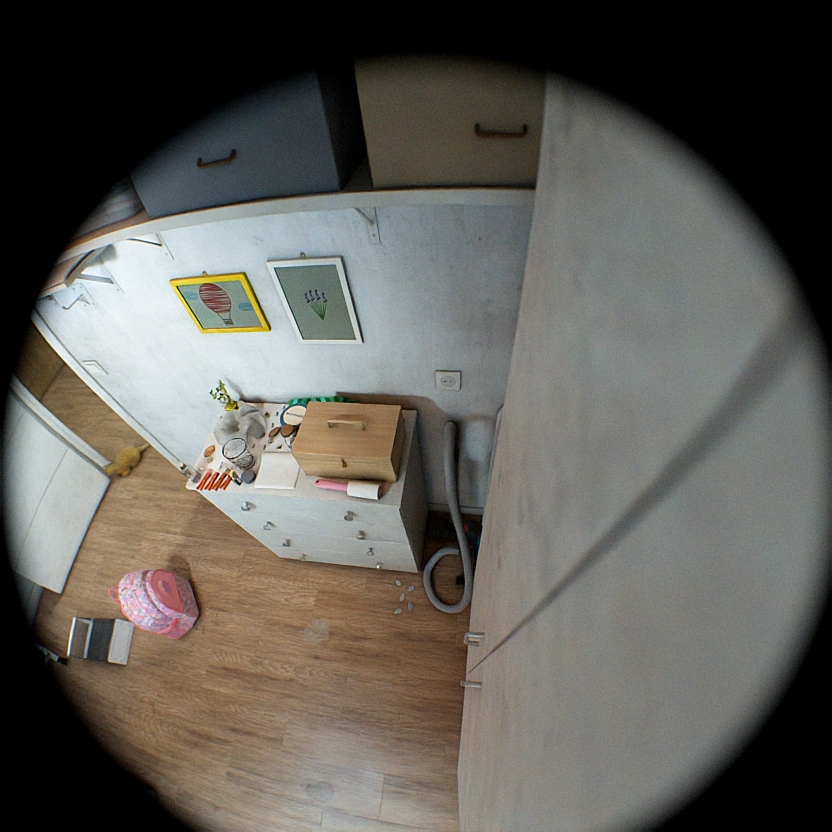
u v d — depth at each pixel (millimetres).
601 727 113
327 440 1151
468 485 1855
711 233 70
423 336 1098
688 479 81
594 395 155
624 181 119
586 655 137
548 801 155
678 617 79
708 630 67
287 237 872
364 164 549
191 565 2079
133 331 1194
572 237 201
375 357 1195
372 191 484
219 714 1666
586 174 169
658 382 98
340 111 449
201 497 2314
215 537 2162
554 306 250
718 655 63
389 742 1578
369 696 1683
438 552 1919
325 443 1146
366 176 518
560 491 203
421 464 1706
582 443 168
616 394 129
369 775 1511
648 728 84
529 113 382
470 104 383
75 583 2056
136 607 1571
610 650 115
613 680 110
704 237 73
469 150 431
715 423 73
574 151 191
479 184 467
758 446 58
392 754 1551
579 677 142
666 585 86
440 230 822
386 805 1445
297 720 1643
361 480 1238
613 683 109
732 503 64
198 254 925
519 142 414
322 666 1764
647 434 103
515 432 442
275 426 1388
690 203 77
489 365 1163
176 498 2325
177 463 2046
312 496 1221
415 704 1654
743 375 63
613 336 134
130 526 2241
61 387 3076
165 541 2170
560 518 199
